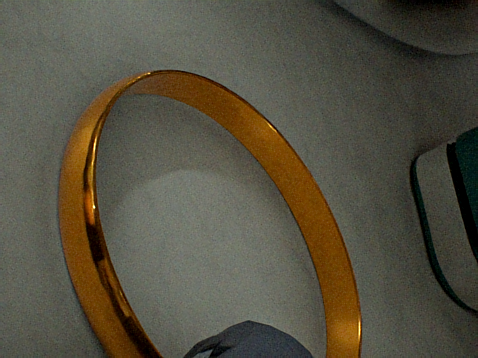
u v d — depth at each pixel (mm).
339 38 242
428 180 230
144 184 154
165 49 177
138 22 174
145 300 142
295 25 225
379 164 227
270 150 181
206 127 176
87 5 164
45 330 125
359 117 230
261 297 166
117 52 165
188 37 185
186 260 154
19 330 121
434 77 284
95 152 135
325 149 209
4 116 136
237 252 166
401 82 261
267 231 176
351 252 198
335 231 181
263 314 164
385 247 211
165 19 181
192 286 152
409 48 278
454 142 238
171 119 168
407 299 208
